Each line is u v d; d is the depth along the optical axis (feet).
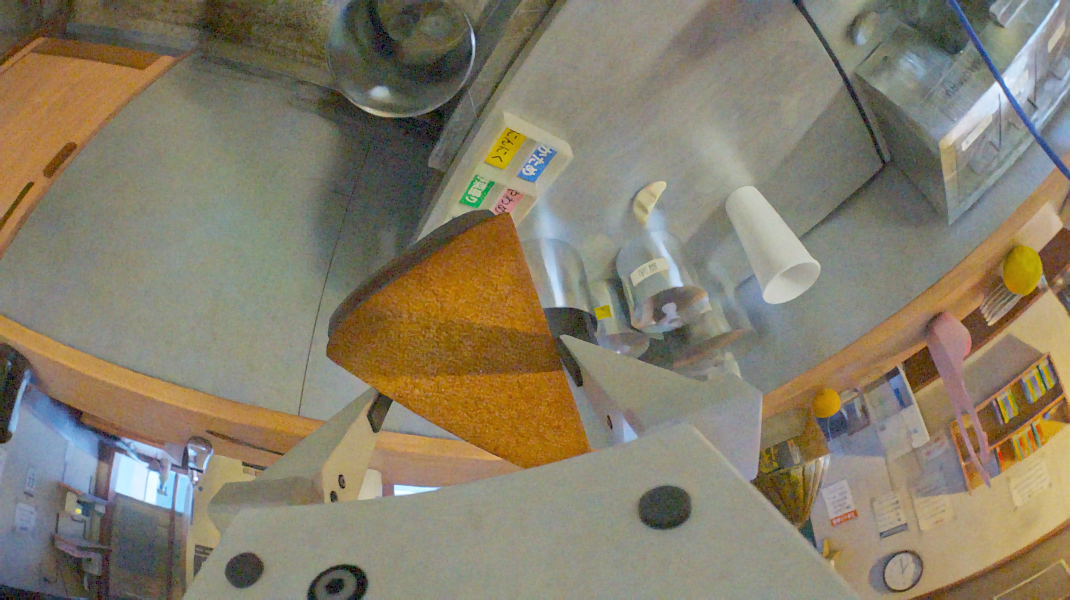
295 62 2.907
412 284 0.347
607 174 1.552
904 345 1.572
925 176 1.112
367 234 2.369
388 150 2.947
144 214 1.456
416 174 2.970
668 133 1.401
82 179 1.204
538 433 0.434
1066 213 0.590
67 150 1.119
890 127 1.160
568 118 1.325
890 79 0.938
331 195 2.364
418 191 2.870
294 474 0.236
